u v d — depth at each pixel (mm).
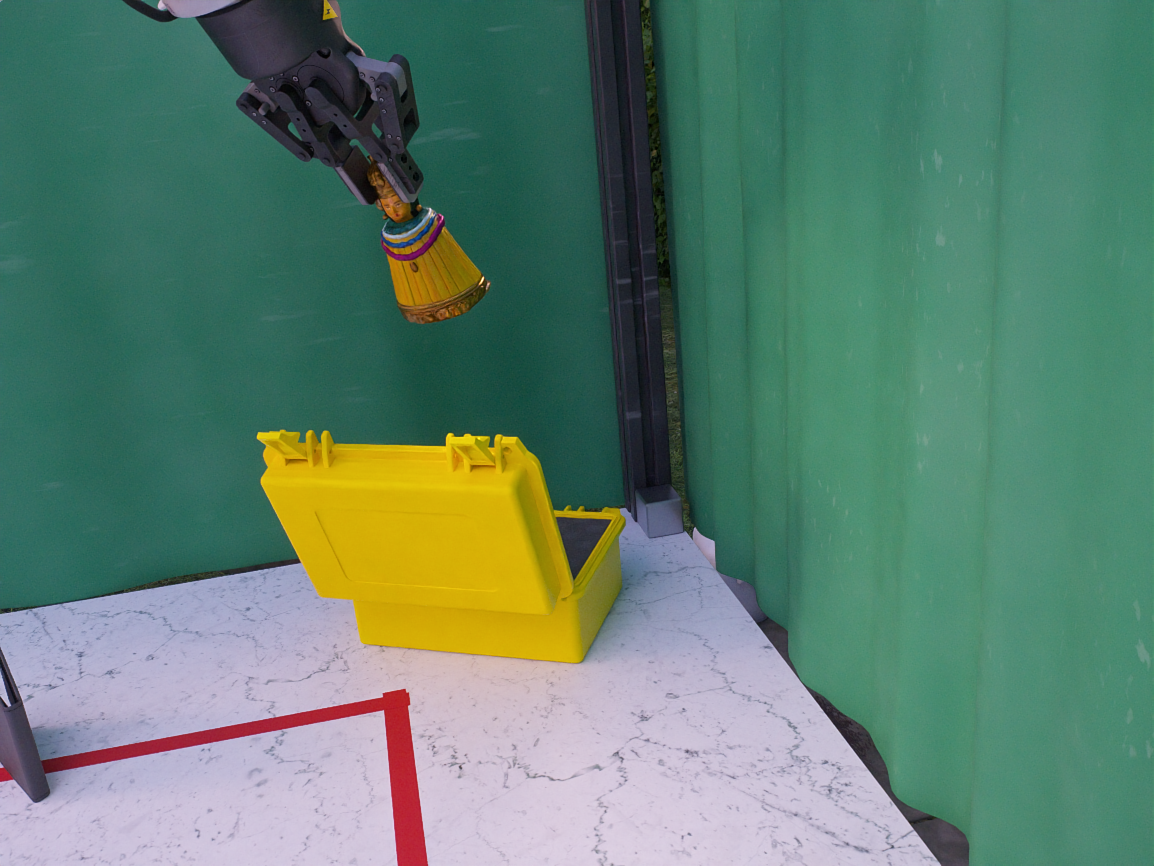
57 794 726
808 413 695
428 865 631
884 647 659
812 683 762
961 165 498
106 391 962
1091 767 459
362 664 851
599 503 1095
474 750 732
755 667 797
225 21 602
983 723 537
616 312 992
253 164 926
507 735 745
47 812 708
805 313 676
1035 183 433
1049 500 467
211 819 688
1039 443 465
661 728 737
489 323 1020
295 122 687
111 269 935
